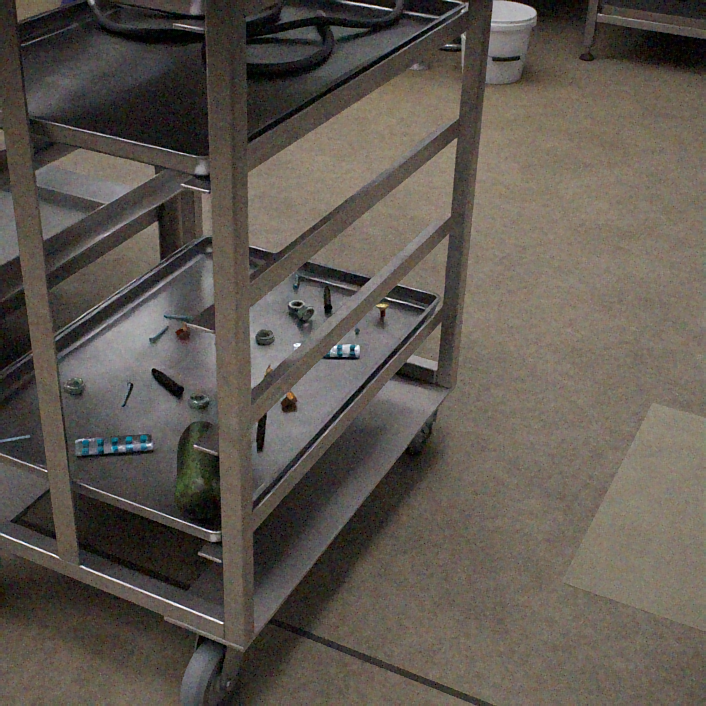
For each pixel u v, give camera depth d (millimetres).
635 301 2266
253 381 1512
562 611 1528
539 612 1525
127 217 1604
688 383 2017
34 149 1421
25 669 1412
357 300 1424
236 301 1046
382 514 1686
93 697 1378
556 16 4009
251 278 1165
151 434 1404
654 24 3451
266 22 1423
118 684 1397
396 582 1565
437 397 1710
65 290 2227
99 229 1569
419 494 1728
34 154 1422
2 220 1898
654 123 3128
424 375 1740
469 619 1510
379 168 2796
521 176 2783
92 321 1603
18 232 1131
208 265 1787
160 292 1708
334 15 1473
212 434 1174
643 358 2083
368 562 1597
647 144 2992
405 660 1445
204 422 1335
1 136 2891
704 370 2055
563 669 1441
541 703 1393
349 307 1408
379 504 1705
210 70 943
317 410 1460
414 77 3393
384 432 1630
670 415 1929
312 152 2869
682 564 1614
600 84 3395
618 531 1670
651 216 2610
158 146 1018
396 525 1666
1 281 1430
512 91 3315
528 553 1624
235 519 1180
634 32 3872
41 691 1383
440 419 1898
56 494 1296
